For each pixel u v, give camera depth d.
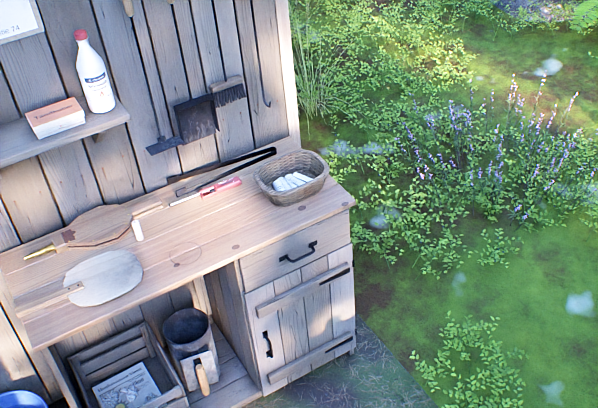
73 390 2.402
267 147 2.495
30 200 2.164
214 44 2.196
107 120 1.964
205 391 2.497
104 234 2.174
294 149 2.476
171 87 2.201
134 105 2.169
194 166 2.418
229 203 2.288
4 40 1.859
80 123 1.955
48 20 1.893
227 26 2.185
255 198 2.297
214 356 2.592
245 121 2.425
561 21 4.029
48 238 2.222
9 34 1.857
